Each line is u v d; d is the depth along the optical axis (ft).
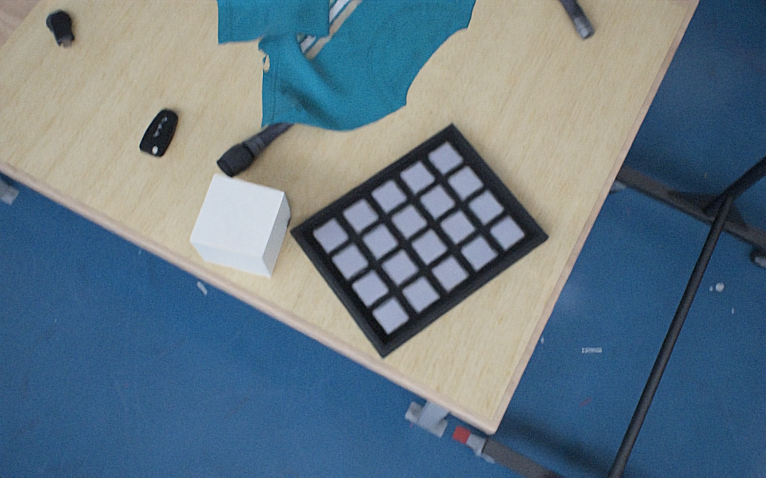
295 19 3.793
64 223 6.342
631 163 6.643
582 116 3.747
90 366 5.960
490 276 3.387
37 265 6.218
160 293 6.164
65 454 5.739
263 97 3.729
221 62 3.800
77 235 6.310
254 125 3.690
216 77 3.771
